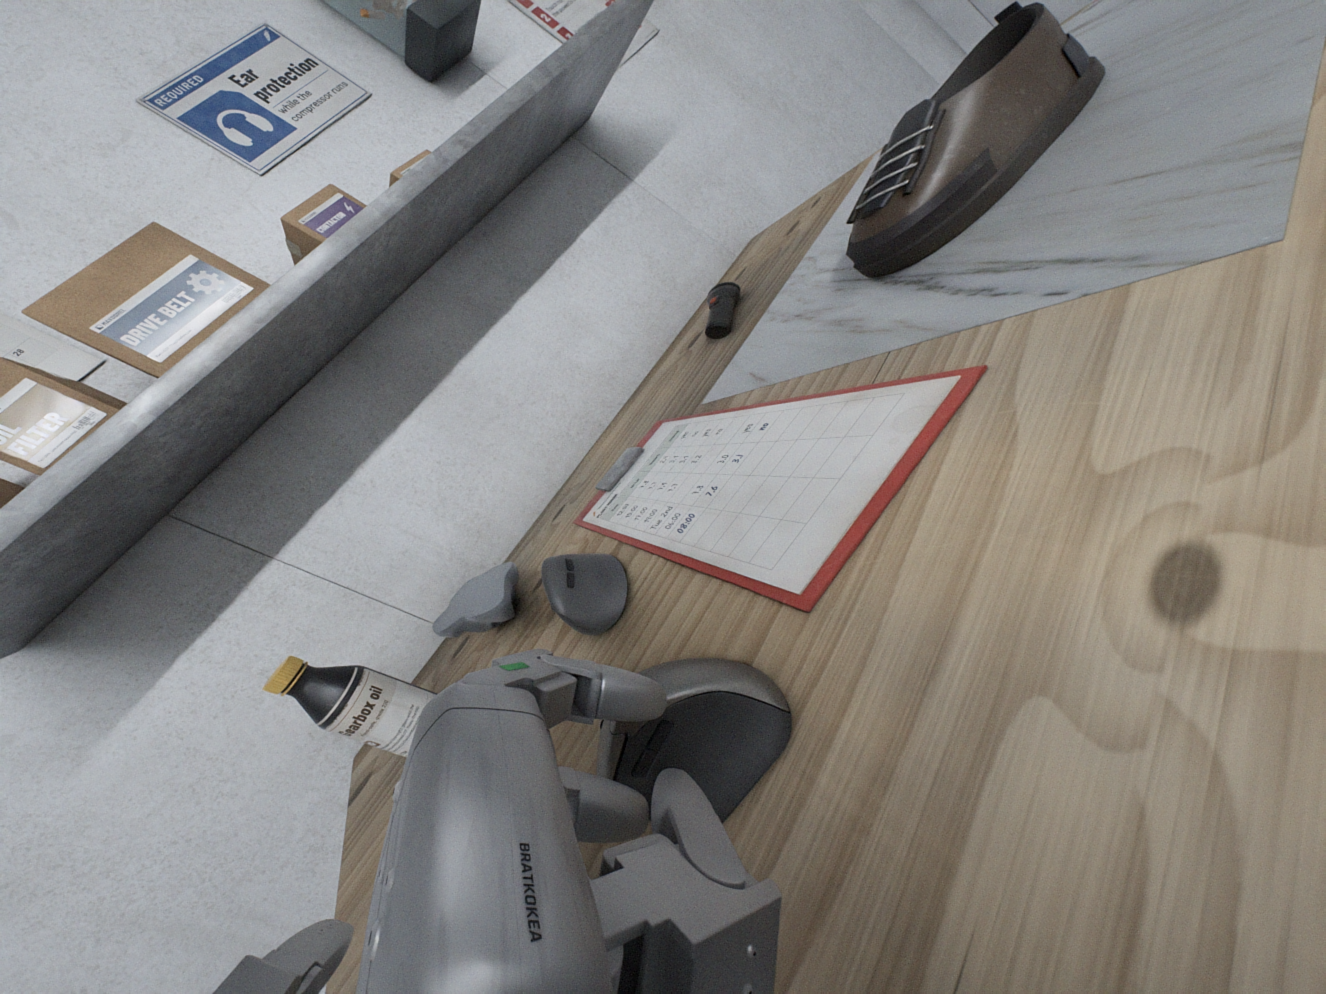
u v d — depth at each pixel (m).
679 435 0.475
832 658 0.197
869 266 0.382
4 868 0.464
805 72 0.987
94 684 0.503
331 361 0.618
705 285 0.833
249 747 0.539
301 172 0.635
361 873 0.366
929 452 0.232
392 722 0.375
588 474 0.632
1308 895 0.091
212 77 0.609
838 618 0.207
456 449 0.657
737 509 0.313
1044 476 0.183
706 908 0.087
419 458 0.639
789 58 0.976
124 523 0.459
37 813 0.476
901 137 0.362
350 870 0.382
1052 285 0.245
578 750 0.276
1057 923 0.111
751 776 0.184
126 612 0.519
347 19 0.682
